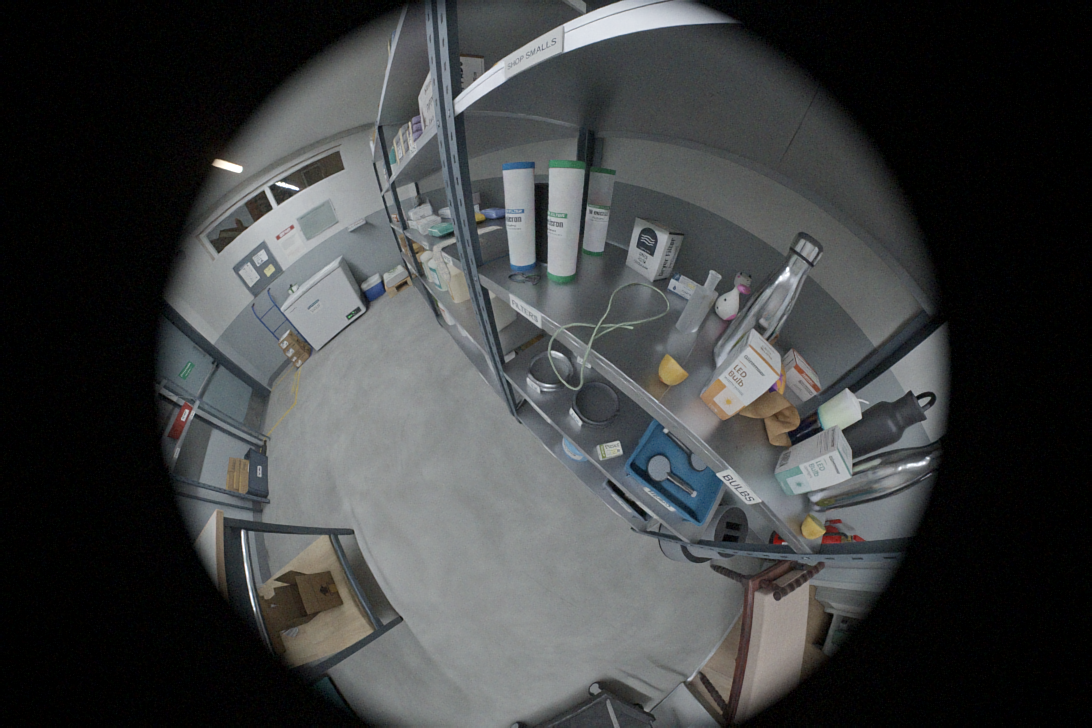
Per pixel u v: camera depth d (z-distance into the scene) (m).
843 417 0.091
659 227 0.333
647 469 0.542
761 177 0.145
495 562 0.751
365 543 0.643
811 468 0.106
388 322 1.822
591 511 0.944
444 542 0.781
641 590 0.628
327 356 1.537
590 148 0.354
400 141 0.384
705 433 0.221
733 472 0.186
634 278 0.436
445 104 0.113
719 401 0.222
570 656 0.376
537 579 0.705
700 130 0.128
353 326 1.832
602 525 0.893
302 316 1.171
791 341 0.290
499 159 0.600
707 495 0.473
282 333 1.198
